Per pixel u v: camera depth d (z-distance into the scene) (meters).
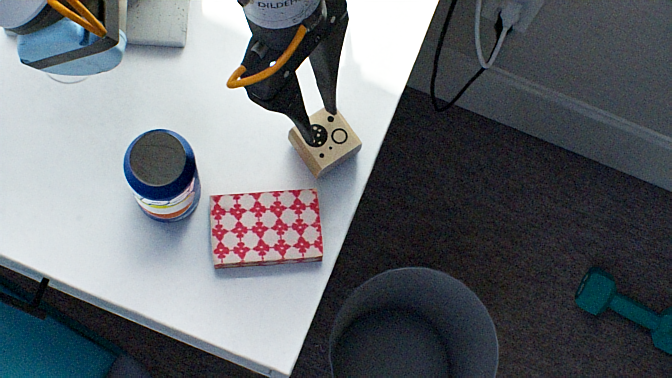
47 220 0.981
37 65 0.860
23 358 1.189
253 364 1.027
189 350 1.687
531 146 1.827
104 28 0.815
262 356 0.966
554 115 1.715
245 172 1.010
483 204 1.792
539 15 1.449
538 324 1.746
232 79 0.801
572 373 1.729
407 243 1.763
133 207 0.992
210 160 1.010
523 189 1.805
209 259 0.985
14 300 1.018
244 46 1.043
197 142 1.014
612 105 1.628
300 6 0.769
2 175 0.989
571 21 1.430
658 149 1.680
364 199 1.777
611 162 1.808
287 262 0.984
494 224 1.785
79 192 0.991
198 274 0.980
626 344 1.749
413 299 1.651
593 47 1.475
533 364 1.728
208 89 1.028
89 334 1.233
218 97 1.027
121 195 0.994
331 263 0.994
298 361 1.697
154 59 1.032
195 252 0.986
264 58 0.818
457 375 1.646
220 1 1.054
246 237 0.966
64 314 1.243
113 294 0.969
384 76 1.047
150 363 1.676
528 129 1.813
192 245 0.987
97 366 1.199
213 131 1.018
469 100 1.793
